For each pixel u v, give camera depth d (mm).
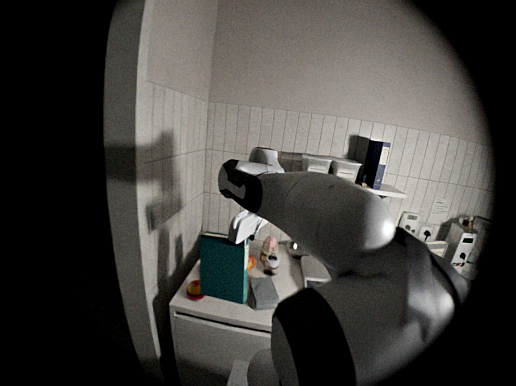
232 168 452
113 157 631
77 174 2290
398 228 219
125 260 725
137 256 712
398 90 1024
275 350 154
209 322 772
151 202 745
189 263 1194
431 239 1189
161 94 706
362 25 969
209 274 711
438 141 1056
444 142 1053
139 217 677
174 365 1070
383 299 153
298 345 135
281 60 1057
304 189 248
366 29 971
